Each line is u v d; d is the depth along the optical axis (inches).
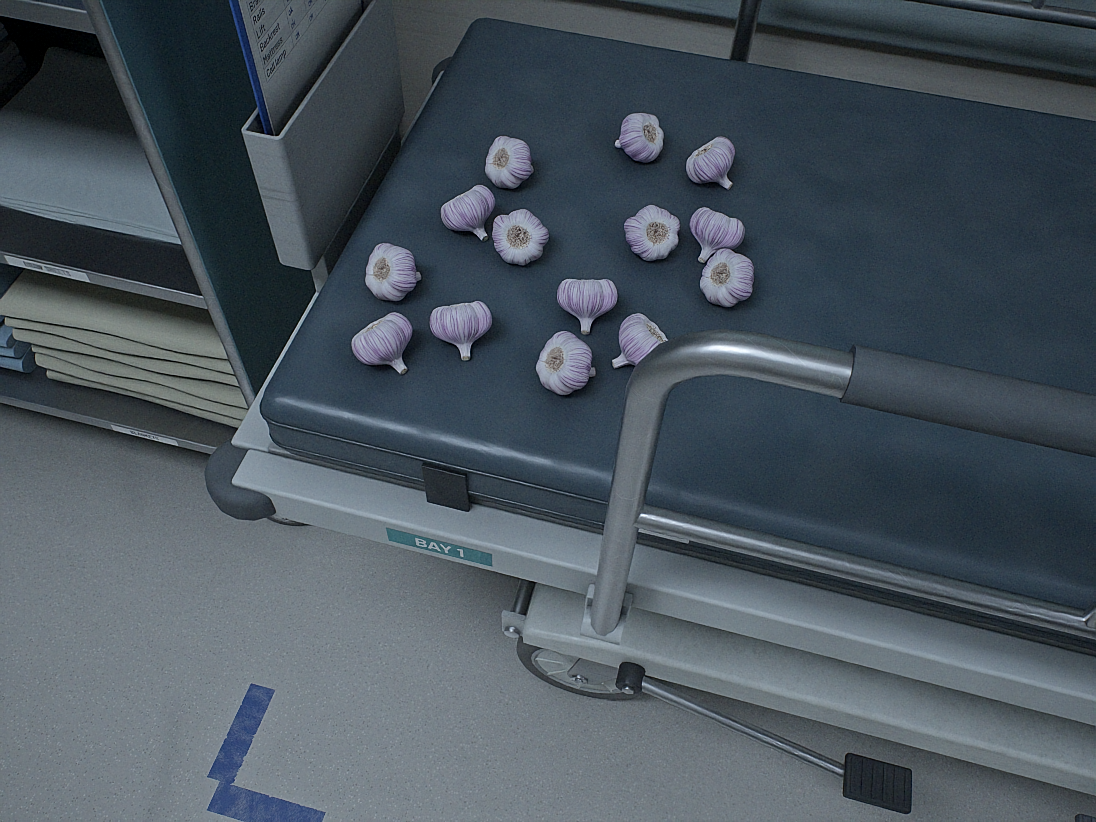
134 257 44.41
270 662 55.39
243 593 57.96
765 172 38.46
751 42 45.22
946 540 28.41
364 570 59.09
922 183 38.29
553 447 30.05
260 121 32.07
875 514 28.89
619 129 39.89
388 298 32.89
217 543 59.96
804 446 30.34
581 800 51.24
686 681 43.41
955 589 23.99
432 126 39.68
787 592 31.10
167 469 63.17
